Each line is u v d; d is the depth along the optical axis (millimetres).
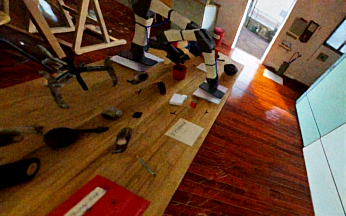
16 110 418
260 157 1405
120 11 2247
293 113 2372
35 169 346
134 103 602
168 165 492
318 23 2778
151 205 401
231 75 1135
